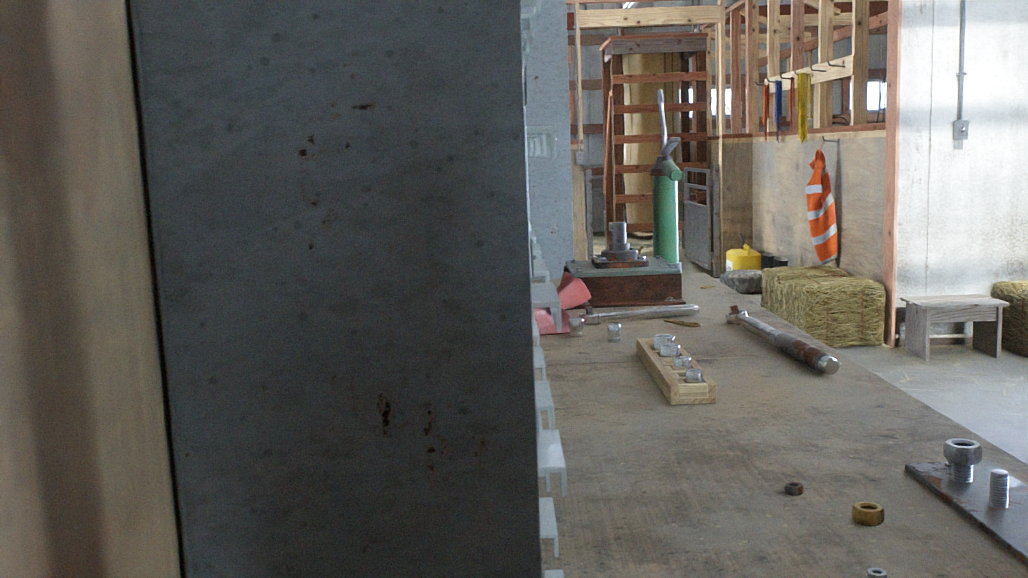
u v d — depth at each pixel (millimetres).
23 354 288
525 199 390
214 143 384
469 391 401
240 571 412
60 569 306
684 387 982
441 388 401
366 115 384
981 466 750
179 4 376
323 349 398
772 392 1018
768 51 7414
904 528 651
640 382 1083
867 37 5617
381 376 400
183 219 389
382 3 377
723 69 7861
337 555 411
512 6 378
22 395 287
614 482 763
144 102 382
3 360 277
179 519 416
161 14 376
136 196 382
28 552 287
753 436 868
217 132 384
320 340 397
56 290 311
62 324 314
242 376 399
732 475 768
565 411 975
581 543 647
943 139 5031
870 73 12856
